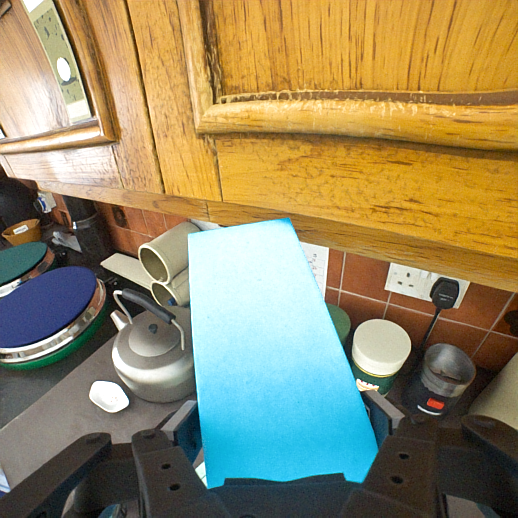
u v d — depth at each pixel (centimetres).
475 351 49.0
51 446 42.8
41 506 5.0
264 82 13.4
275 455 9.2
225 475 8.7
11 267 89.6
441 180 11.3
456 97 9.2
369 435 9.4
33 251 99.8
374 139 12.0
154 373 46.9
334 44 10.7
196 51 13.4
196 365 11.9
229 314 13.7
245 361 12.0
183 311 60.4
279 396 10.8
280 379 11.4
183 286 70.1
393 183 12.7
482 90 8.8
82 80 20.8
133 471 7.2
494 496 6.1
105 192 37.6
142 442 7.5
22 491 5.4
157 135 19.4
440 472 6.6
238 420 10.2
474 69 8.7
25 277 86.8
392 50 9.7
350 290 59.2
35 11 18.9
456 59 8.8
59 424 46.4
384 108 10.5
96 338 69.1
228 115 14.7
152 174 22.0
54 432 45.0
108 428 46.0
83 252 102.7
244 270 15.6
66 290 74.0
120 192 35.3
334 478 5.6
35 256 95.6
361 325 47.9
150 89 17.4
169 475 5.2
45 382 56.5
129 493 7.0
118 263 96.8
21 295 73.4
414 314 53.1
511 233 10.6
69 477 5.7
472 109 8.8
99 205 102.3
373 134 11.5
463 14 8.2
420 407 40.4
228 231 17.9
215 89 14.8
